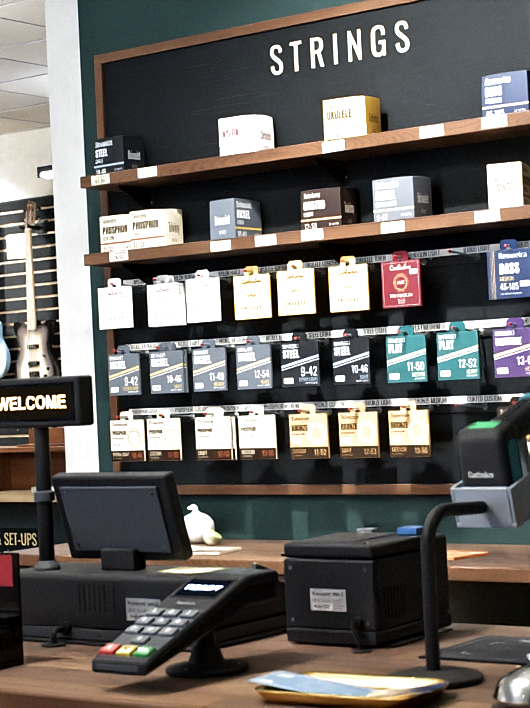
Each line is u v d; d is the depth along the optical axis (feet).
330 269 13.086
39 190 34.032
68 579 7.673
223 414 13.840
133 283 14.725
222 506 14.299
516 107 12.156
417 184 12.625
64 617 7.690
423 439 12.640
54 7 15.340
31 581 7.808
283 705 5.939
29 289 33.556
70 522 7.843
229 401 14.151
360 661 6.784
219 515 14.319
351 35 13.381
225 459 13.760
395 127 13.157
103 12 14.996
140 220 14.156
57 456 23.831
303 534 13.813
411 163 13.077
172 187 14.476
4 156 34.592
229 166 13.470
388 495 13.328
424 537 6.243
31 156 34.147
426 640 6.237
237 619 7.464
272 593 6.863
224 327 14.170
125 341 14.813
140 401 14.723
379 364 13.277
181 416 14.238
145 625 6.542
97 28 15.040
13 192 34.458
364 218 13.338
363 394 13.368
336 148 12.866
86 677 6.716
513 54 12.547
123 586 7.480
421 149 12.969
